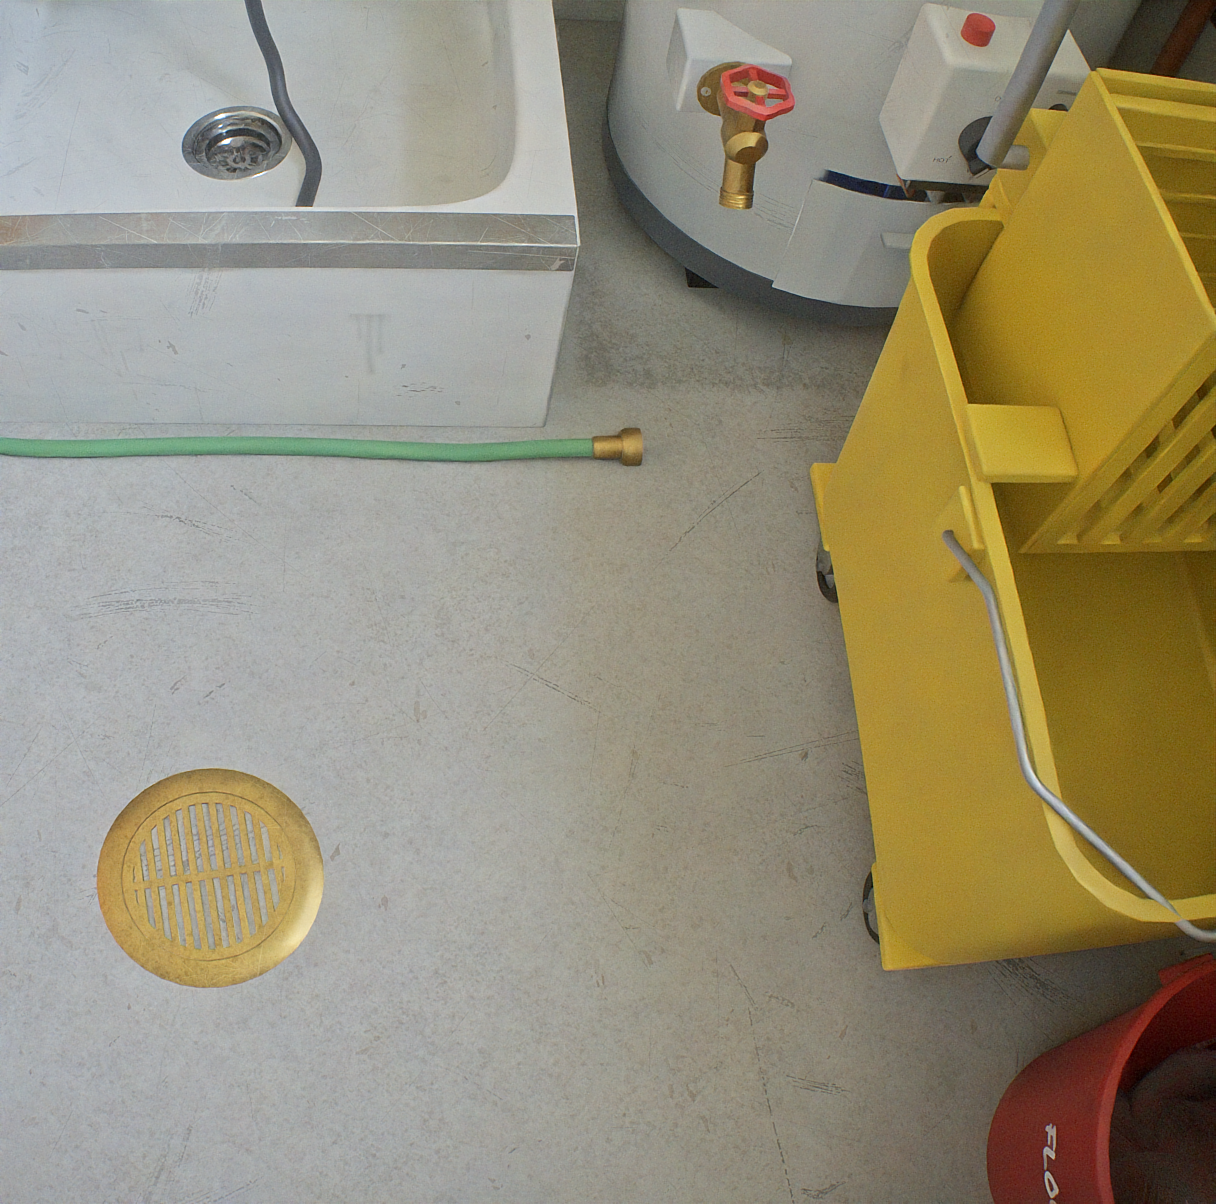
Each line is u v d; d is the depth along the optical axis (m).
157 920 0.841
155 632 0.970
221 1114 0.769
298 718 0.932
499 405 1.045
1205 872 0.737
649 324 1.142
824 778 0.901
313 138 1.177
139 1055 0.790
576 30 1.384
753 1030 0.797
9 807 0.888
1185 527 0.632
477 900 0.854
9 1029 0.796
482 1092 0.778
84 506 1.034
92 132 1.184
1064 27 0.570
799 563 1.003
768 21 0.858
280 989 0.818
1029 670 0.541
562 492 1.042
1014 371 0.666
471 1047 0.796
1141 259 0.527
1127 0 0.786
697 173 1.029
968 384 0.842
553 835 0.881
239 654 0.960
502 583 0.995
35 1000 0.809
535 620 0.977
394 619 0.978
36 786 0.898
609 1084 0.780
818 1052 0.786
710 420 1.082
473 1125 0.766
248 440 1.051
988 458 0.593
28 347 0.979
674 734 0.923
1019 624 0.554
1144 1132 0.712
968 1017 0.794
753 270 1.066
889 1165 0.738
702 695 0.940
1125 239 0.540
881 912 0.743
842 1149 0.747
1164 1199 0.653
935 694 0.664
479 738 0.923
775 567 1.002
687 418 1.083
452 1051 0.794
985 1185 0.725
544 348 0.973
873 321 1.078
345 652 0.962
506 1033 0.801
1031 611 0.854
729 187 0.872
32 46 1.249
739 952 0.829
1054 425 0.604
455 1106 0.773
